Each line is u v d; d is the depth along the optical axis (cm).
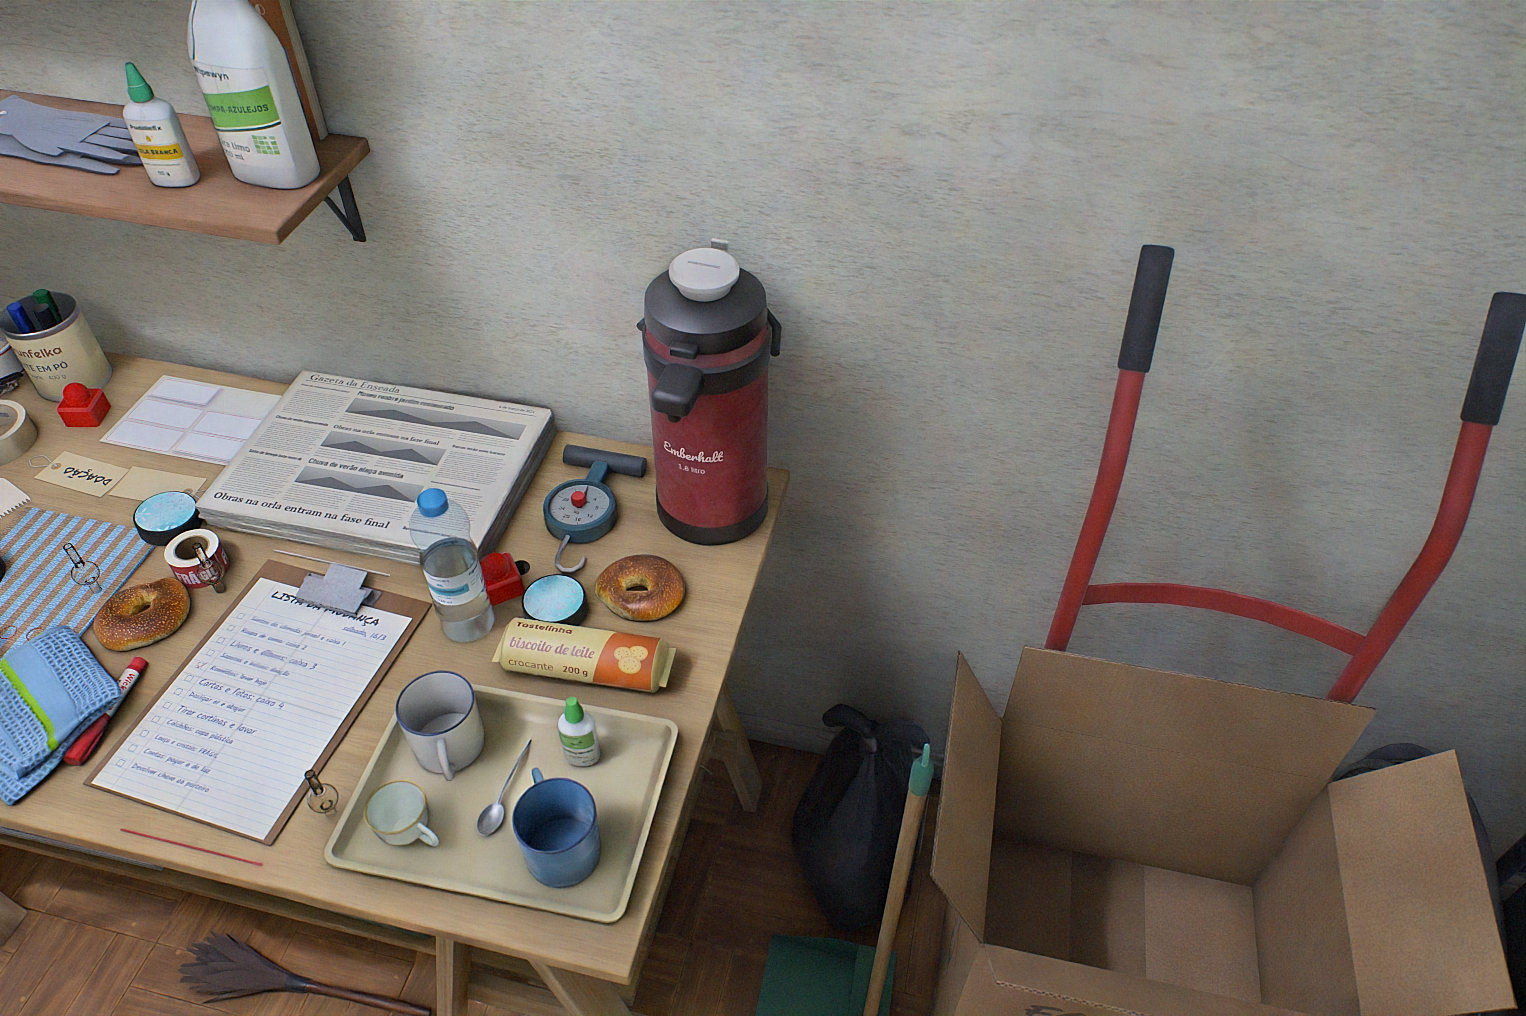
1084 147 113.5
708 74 117.6
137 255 157.0
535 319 147.8
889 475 152.6
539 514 145.2
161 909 184.0
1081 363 132.2
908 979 177.0
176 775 117.8
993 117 113.6
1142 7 102.9
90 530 142.0
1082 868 157.0
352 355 161.1
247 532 142.4
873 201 123.6
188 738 120.9
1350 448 131.6
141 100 117.7
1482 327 117.1
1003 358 134.3
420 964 178.1
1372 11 98.6
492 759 119.5
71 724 118.1
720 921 183.3
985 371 136.3
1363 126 105.7
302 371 158.7
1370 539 140.6
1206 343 126.3
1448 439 127.6
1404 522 137.4
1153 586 125.1
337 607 132.5
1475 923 112.6
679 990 175.5
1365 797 129.7
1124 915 152.3
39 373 156.2
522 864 111.3
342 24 123.7
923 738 163.0
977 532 156.3
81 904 184.5
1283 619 124.0
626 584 135.3
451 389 161.2
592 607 134.5
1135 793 145.3
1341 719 126.3
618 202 131.6
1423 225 110.9
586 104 123.5
